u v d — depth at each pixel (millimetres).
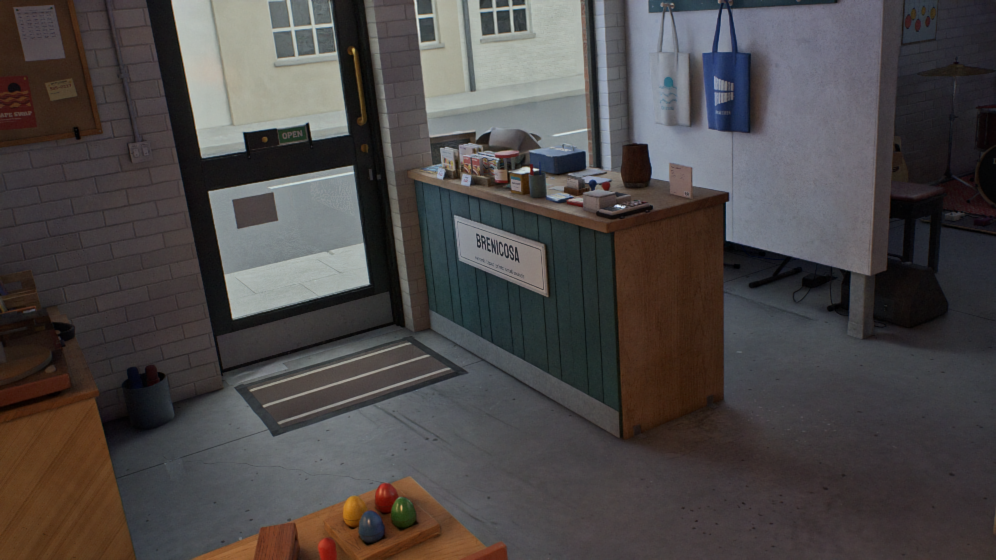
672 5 4645
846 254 4087
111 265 3843
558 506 3007
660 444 3355
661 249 3292
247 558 1414
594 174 3928
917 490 2916
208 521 3106
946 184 6857
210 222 4199
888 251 5387
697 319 3481
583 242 3305
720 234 3444
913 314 4179
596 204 3244
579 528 2873
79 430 2299
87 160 3700
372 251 4692
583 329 3443
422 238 4564
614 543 2778
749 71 4253
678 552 2706
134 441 3765
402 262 4657
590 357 3449
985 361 3803
